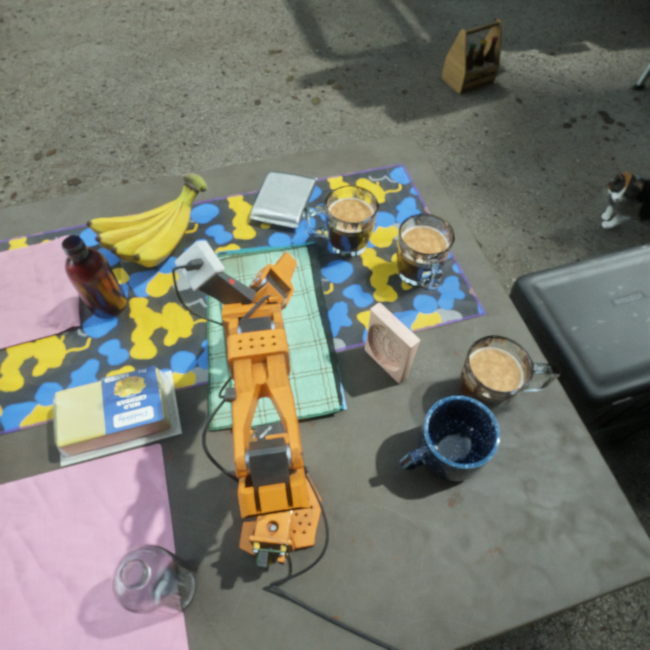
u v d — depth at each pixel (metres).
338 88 2.658
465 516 0.588
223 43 2.889
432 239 0.727
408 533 0.578
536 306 1.181
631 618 1.356
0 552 0.560
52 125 2.473
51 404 0.657
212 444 0.632
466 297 0.757
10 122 2.486
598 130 2.500
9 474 0.608
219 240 0.813
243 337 0.455
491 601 0.541
